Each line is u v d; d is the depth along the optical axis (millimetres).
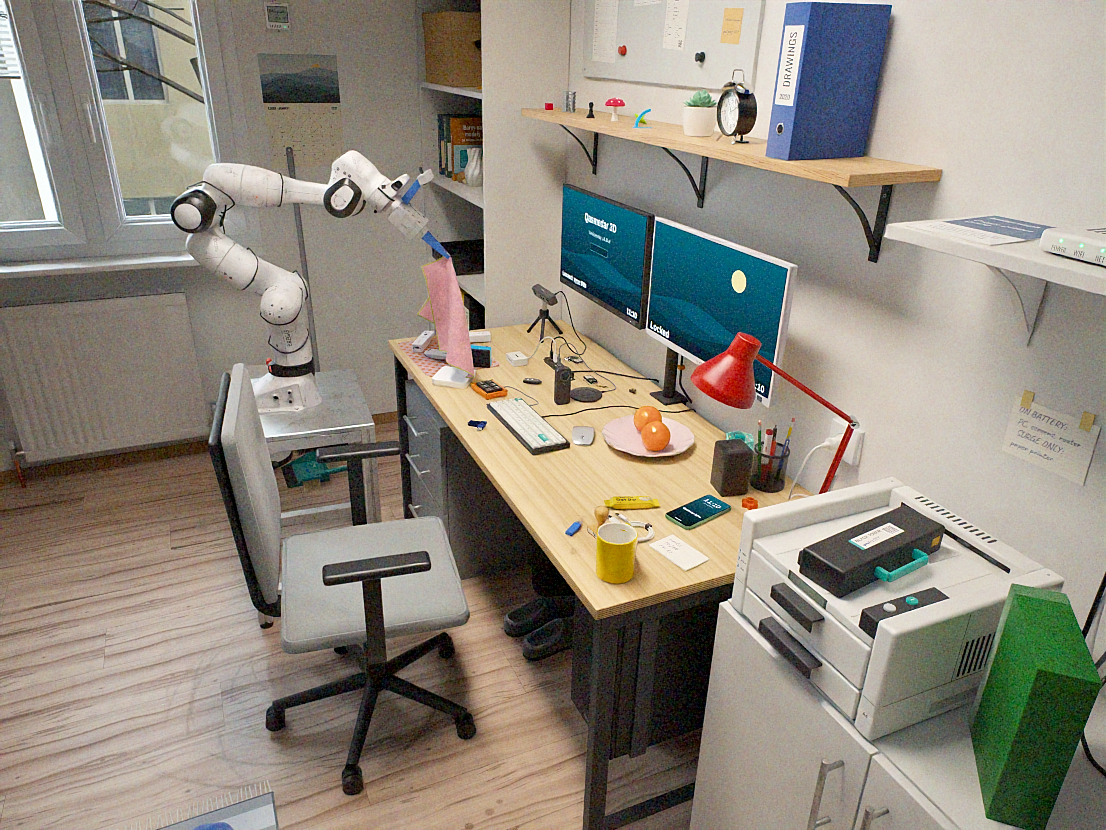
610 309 2428
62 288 3134
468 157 3149
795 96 1509
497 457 2040
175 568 2818
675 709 1785
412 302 3730
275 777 2036
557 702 2281
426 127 3390
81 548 2918
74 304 3064
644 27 2280
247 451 1710
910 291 1591
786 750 1436
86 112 2885
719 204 2107
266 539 1738
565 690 2323
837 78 1525
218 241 2260
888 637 1176
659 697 1746
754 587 1460
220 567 2827
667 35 2182
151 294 3178
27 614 2587
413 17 3258
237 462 1626
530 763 2088
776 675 1427
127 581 2748
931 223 1312
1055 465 1372
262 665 2393
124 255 3163
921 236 1260
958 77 1430
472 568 2783
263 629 2537
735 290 1852
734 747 1594
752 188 1977
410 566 1733
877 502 1549
